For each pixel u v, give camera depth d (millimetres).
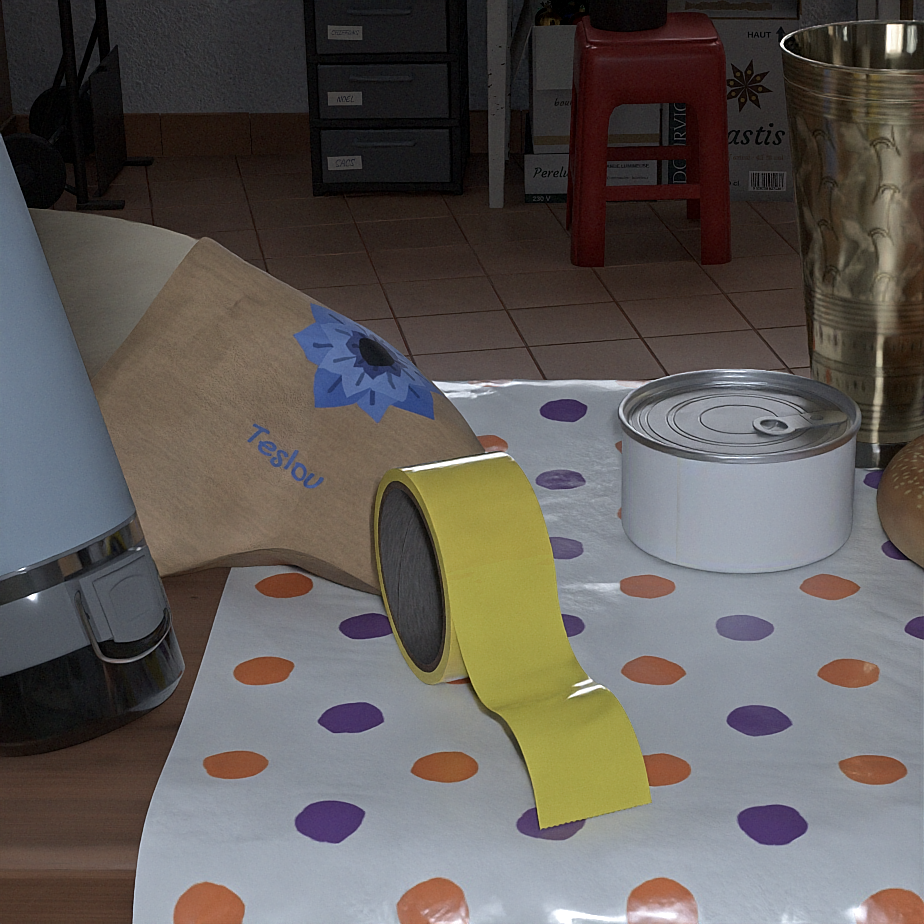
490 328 4036
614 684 739
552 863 645
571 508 869
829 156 846
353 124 4755
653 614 785
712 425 827
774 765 688
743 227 4555
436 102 4720
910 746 697
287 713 726
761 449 805
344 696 736
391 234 4567
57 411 689
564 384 973
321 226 4629
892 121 828
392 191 4852
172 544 827
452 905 642
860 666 747
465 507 711
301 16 5034
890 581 804
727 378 870
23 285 687
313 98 4747
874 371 878
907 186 840
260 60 5076
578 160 4288
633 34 4255
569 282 4262
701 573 814
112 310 2896
